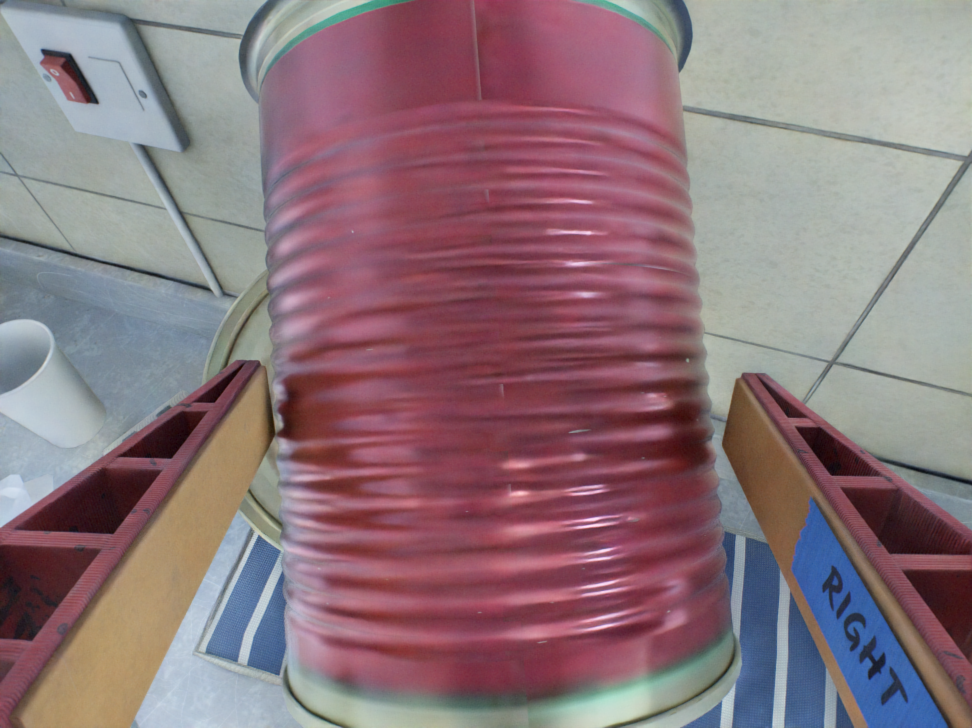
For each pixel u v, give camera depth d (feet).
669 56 0.386
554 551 0.305
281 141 0.365
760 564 1.469
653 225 0.348
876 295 1.129
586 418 0.314
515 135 0.318
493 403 0.310
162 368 1.947
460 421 0.308
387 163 0.324
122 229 1.746
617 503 0.316
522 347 0.311
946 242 1.003
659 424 0.337
